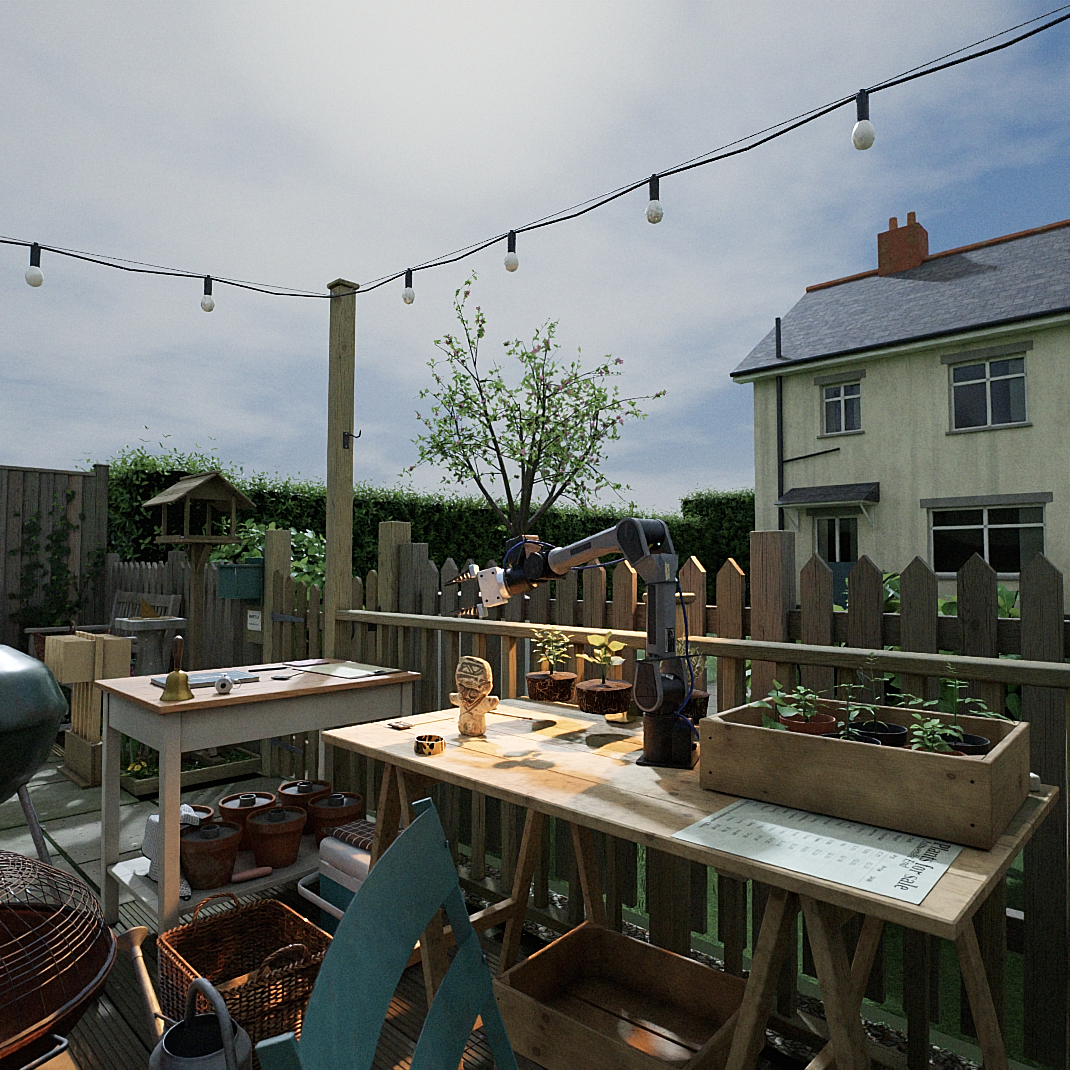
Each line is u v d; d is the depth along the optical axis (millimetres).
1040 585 1493
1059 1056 1434
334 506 2780
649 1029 1343
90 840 2793
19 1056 1037
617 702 1484
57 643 3567
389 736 1492
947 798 905
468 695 1492
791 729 1215
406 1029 1666
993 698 1279
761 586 1904
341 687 2161
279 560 3729
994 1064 1101
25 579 5352
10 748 1641
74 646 3497
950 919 710
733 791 1098
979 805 882
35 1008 1311
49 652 3662
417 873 689
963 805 893
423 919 670
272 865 2126
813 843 909
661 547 1361
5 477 5291
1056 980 1445
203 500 4088
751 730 1082
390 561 2994
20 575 5353
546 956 1433
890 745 1120
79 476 5644
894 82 1390
